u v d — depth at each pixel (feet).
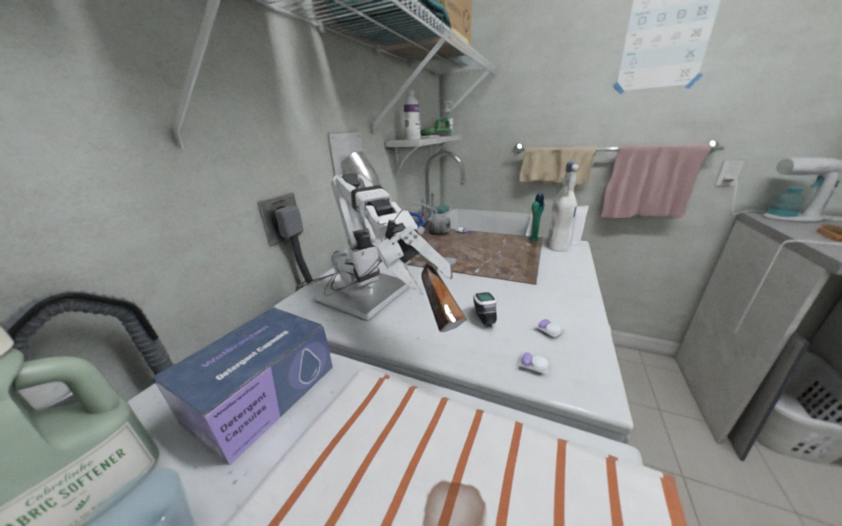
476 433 1.174
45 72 1.306
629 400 4.964
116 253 1.609
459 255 2.796
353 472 1.061
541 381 1.412
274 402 1.243
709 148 4.187
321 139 2.897
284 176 2.555
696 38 3.985
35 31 1.266
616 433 1.234
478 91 5.277
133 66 1.568
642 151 4.498
